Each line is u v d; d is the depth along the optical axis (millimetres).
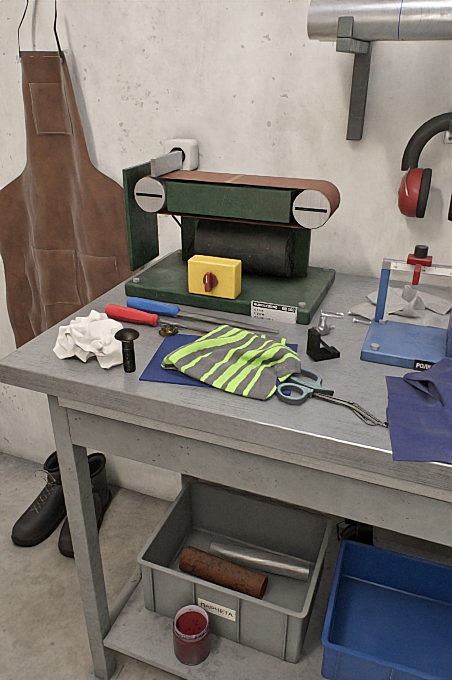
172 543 1415
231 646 1229
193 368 841
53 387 865
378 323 985
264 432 747
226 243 1123
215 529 1512
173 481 1814
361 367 880
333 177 1209
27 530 1658
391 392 806
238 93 1207
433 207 1159
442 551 1531
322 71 1127
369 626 1268
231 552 1410
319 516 1356
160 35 1216
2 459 2057
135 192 1125
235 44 1167
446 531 754
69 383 848
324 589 1364
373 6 874
